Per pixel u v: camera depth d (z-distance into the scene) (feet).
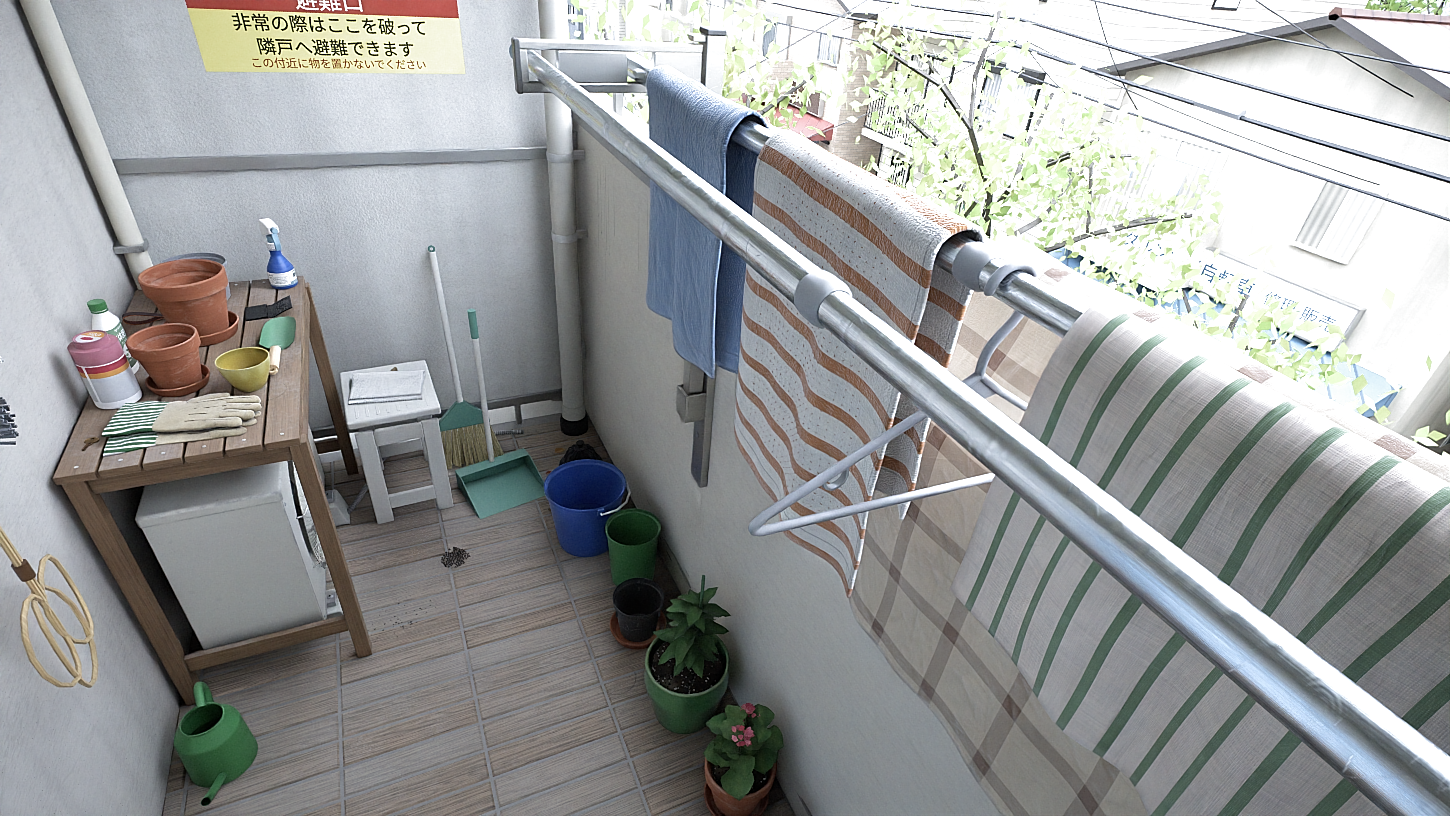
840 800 4.588
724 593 5.865
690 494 6.198
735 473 5.199
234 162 6.339
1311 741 0.823
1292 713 0.834
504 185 7.453
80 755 4.121
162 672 5.440
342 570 5.558
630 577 6.818
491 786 5.322
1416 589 1.104
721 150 2.967
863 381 2.416
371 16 6.232
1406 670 1.125
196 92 6.011
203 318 5.573
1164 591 0.960
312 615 5.830
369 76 6.459
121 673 4.797
